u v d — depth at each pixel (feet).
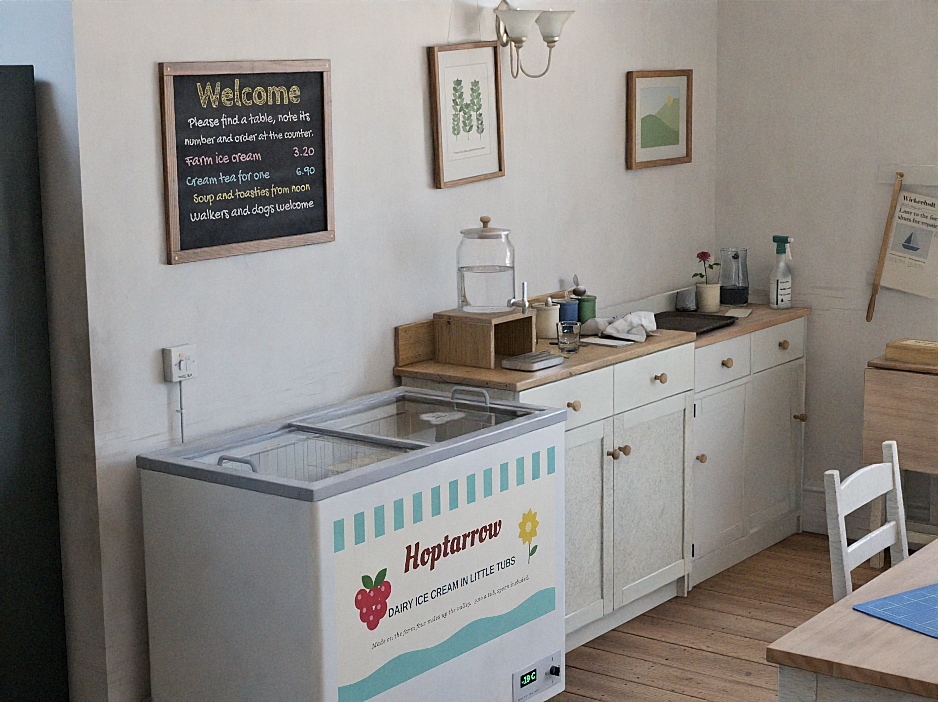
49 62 13.173
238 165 14.466
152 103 13.667
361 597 12.997
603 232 19.301
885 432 19.215
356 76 15.632
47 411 13.563
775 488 20.597
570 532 16.618
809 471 21.102
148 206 13.737
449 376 16.046
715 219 21.370
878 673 9.683
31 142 13.184
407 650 13.529
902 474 19.985
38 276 13.363
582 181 18.851
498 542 14.411
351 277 15.845
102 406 13.547
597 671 16.524
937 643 10.111
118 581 13.863
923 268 19.700
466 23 16.886
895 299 20.088
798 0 20.265
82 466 13.655
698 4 20.537
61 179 13.292
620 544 17.359
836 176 20.306
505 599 14.578
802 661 9.963
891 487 13.059
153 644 13.757
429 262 16.773
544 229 18.339
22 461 13.409
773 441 20.430
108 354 13.546
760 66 20.689
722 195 21.260
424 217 16.641
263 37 14.611
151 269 13.828
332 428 14.499
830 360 20.708
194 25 13.953
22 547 13.491
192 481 13.191
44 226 13.498
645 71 19.497
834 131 20.237
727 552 19.673
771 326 19.847
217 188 14.292
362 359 16.087
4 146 12.983
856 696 9.876
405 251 16.453
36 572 13.629
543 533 14.959
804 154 20.512
